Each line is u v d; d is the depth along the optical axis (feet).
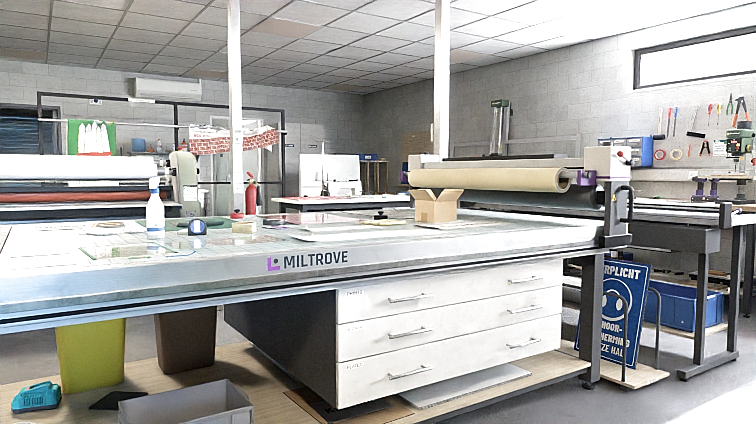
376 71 25.817
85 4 15.636
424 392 7.660
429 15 16.651
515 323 7.785
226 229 7.617
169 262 4.803
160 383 8.092
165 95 26.534
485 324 7.406
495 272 7.447
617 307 10.140
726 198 16.114
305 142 29.635
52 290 4.306
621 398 8.803
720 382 9.490
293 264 5.474
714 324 10.477
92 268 4.488
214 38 19.565
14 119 32.662
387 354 6.498
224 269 5.080
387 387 6.531
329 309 6.238
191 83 27.084
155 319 8.641
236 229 7.166
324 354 6.396
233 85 14.286
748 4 15.418
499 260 7.155
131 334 12.219
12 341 11.691
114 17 16.957
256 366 8.814
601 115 19.545
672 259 17.562
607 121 19.350
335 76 27.173
